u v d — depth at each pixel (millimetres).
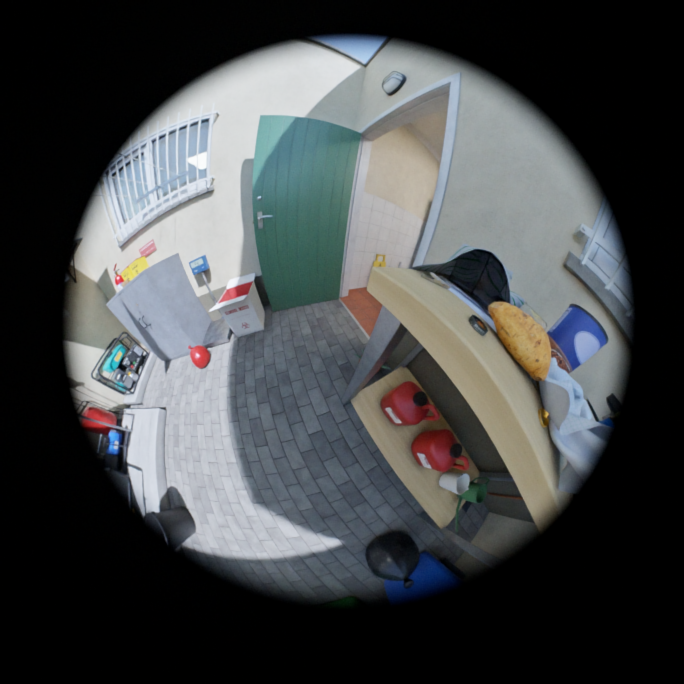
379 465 396
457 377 65
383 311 165
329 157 386
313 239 932
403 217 1274
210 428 278
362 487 276
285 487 208
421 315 92
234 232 606
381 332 180
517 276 126
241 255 796
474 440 239
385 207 1088
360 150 380
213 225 421
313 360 923
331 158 397
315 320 1256
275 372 784
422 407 363
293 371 823
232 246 679
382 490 250
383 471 360
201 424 253
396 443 382
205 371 556
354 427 593
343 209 818
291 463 348
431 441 278
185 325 468
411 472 245
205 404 377
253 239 769
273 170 327
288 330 1104
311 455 418
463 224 241
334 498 206
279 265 953
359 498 212
